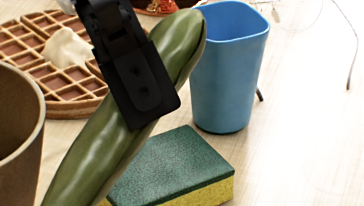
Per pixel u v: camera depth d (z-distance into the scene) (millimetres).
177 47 600
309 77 993
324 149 897
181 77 603
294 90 974
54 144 894
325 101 959
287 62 1015
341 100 961
